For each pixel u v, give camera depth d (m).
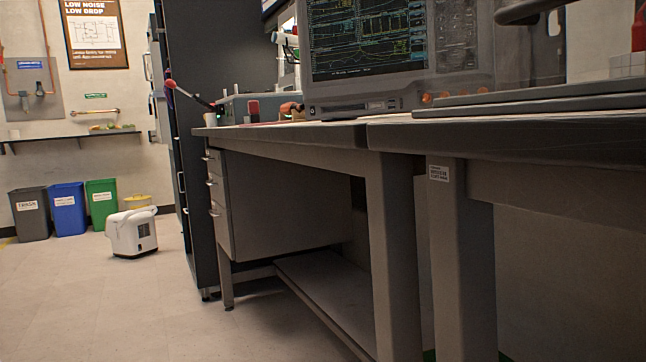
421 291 1.876
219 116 1.837
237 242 1.823
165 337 2.035
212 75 2.259
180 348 1.923
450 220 0.481
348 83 0.764
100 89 4.585
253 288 2.537
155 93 3.158
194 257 2.313
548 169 0.373
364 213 2.277
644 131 0.237
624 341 1.085
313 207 1.929
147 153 4.803
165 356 1.867
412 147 0.437
